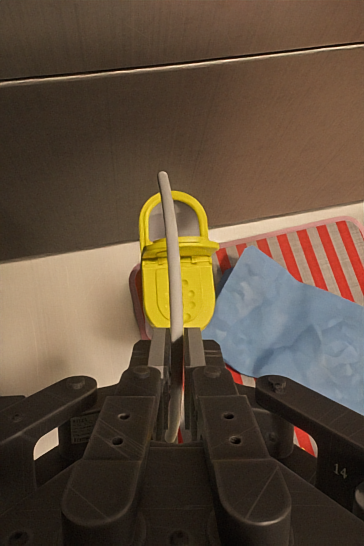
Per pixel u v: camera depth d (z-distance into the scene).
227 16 0.335
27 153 0.444
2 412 0.113
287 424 0.124
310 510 0.084
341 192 0.745
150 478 0.092
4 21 0.299
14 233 0.615
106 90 0.382
